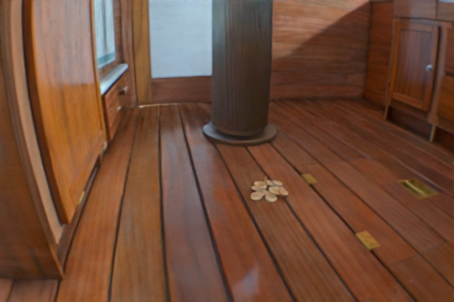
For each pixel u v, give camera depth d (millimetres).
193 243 603
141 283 491
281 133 1263
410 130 1356
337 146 1129
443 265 494
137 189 806
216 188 822
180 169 930
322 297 463
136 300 453
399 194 781
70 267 508
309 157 1027
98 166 951
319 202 755
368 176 892
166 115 1512
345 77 1914
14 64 323
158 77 1643
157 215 694
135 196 771
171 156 1024
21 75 347
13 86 332
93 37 727
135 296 461
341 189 817
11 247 421
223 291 483
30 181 389
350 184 843
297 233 636
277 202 756
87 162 637
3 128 349
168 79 1657
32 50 351
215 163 975
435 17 1019
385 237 606
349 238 612
